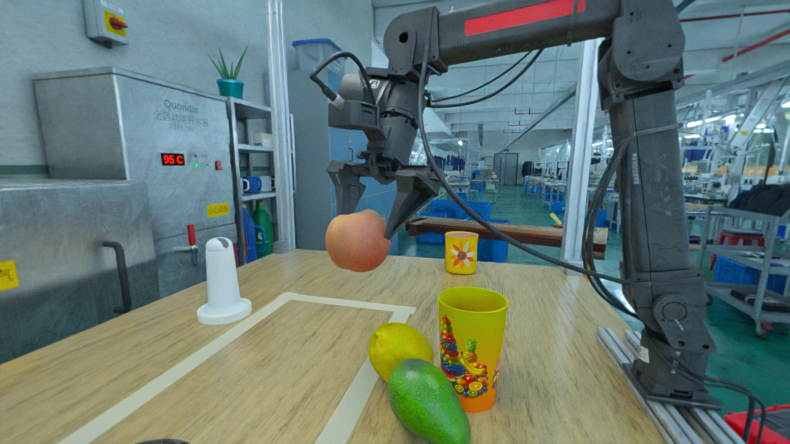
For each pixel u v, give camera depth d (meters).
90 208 0.740
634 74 0.330
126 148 1.028
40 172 1.117
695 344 0.351
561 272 0.911
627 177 0.348
